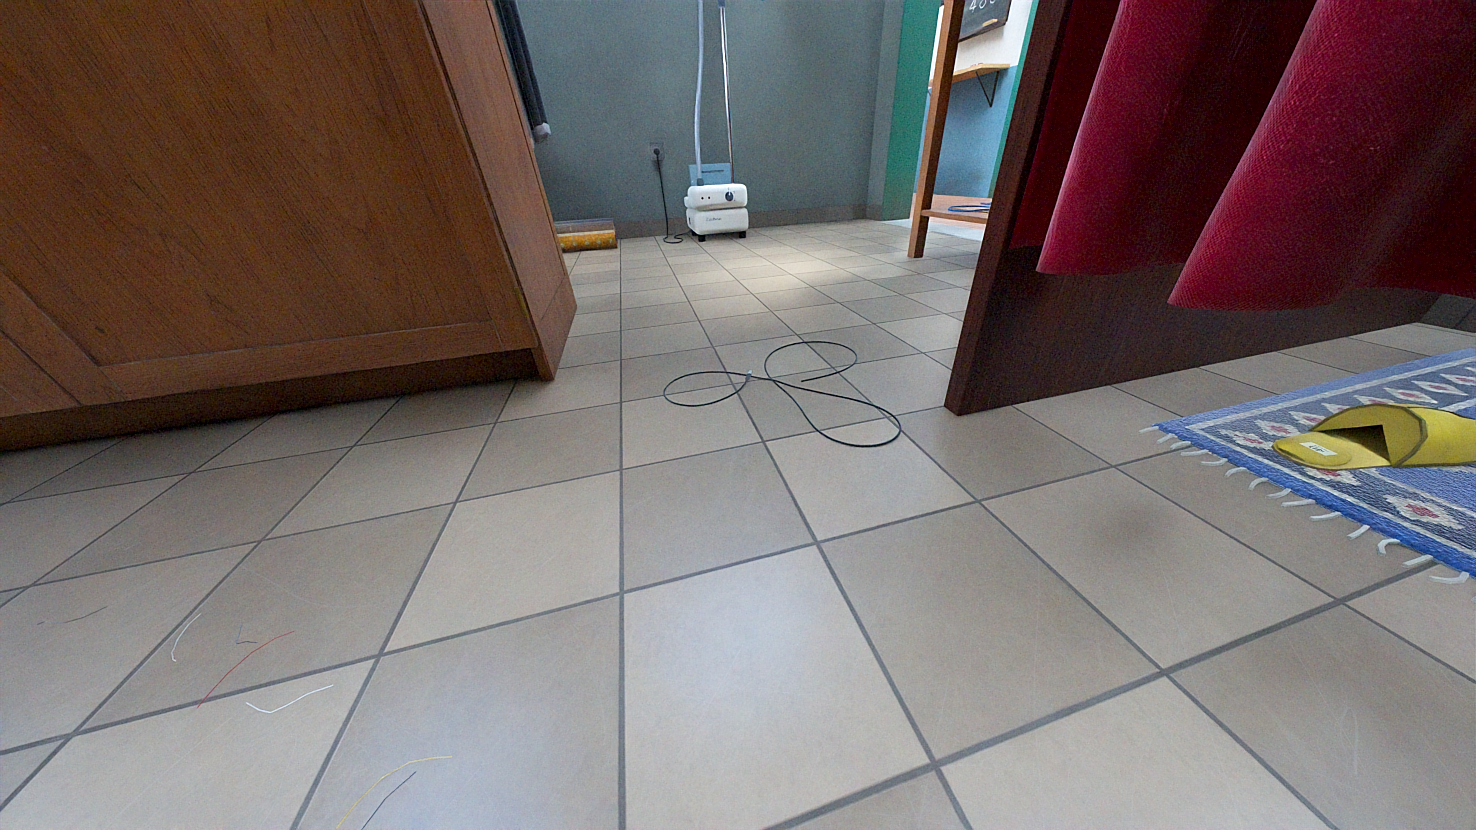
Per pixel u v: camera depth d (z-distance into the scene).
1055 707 0.294
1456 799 0.244
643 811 0.256
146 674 0.342
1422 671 0.303
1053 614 0.353
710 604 0.375
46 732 0.308
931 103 1.384
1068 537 0.422
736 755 0.278
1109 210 0.347
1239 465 0.500
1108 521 0.438
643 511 0.481
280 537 0.471
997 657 0.325
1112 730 0.281
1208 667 0.312
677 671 0.326
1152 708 0.291
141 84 0.482
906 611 0.361
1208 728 0.279
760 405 0.682
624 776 0.271
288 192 0.562
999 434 0.582
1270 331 0.733
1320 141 0.229
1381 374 0.666
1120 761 0.266
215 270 0.582
